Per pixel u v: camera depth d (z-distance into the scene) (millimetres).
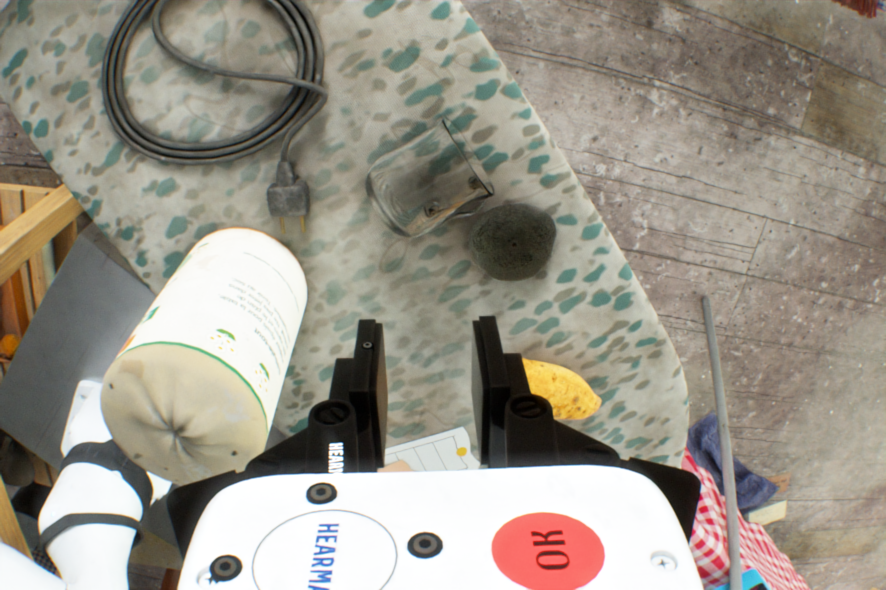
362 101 524
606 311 640
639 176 1466
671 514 119
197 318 425
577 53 1315
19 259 984
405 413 690
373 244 590
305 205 546
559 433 160
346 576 102
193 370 388
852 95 1366
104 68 480
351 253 594
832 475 2064
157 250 579
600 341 658
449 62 511
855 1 935
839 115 1394
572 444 156
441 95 525
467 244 596
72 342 698
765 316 1685
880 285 1658
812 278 1632
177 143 523
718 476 1988
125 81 494
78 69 482
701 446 1892
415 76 516
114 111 507
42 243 1069
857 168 1468
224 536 112
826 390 1846
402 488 125
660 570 104
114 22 466
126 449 422
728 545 1087
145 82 497
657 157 1444
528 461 143
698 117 1396
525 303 630
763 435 1918
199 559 106
